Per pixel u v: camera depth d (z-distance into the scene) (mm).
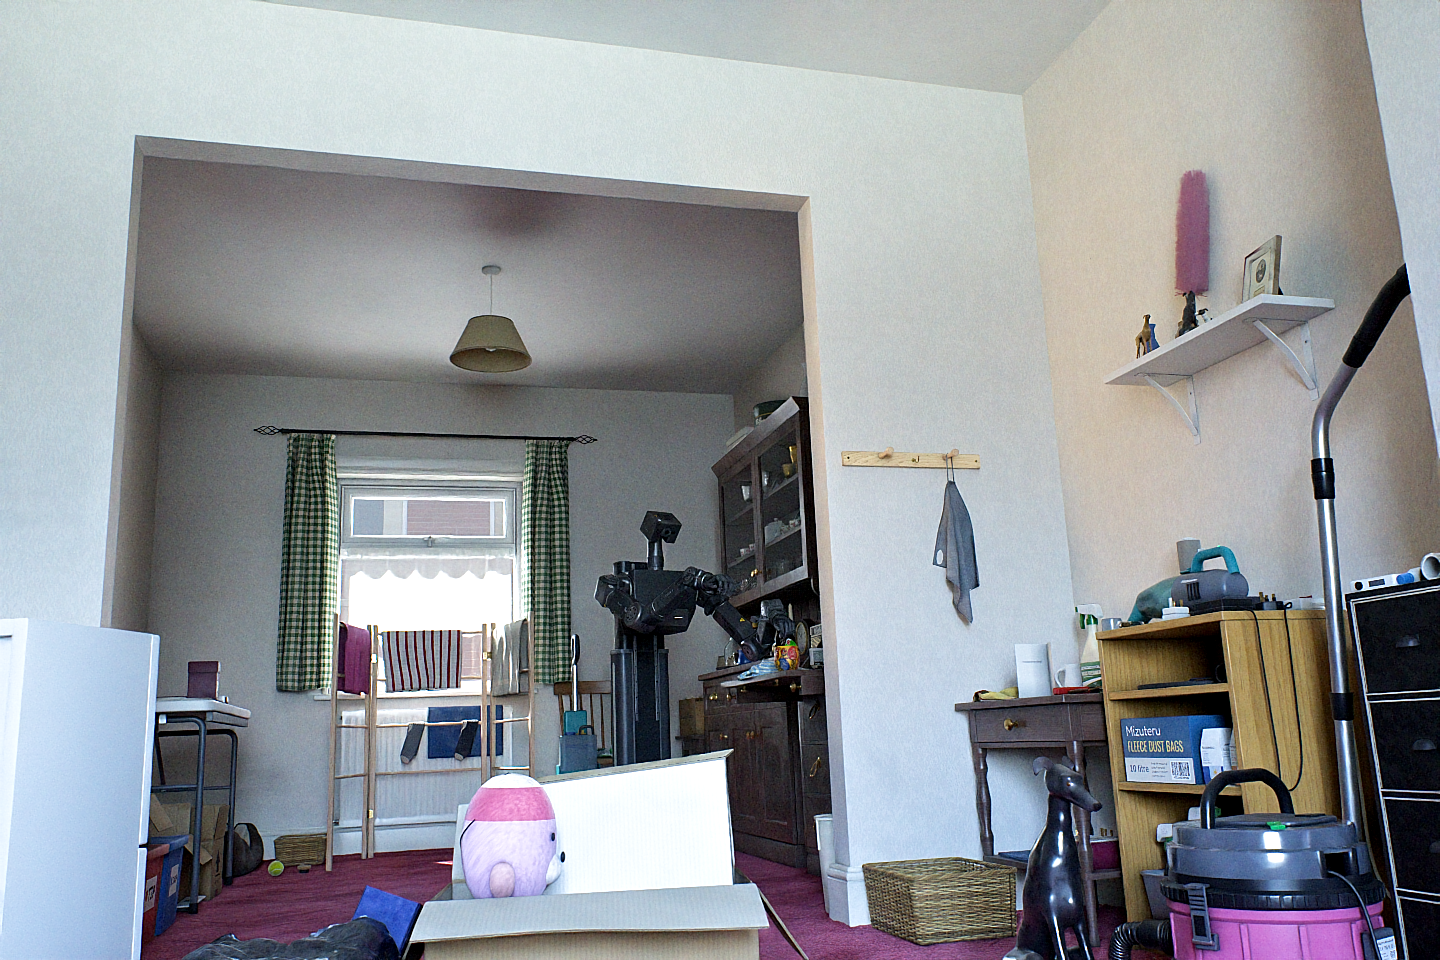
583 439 7028
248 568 6446
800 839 4820
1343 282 2658
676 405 7329
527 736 6658
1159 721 2735
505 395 7046
